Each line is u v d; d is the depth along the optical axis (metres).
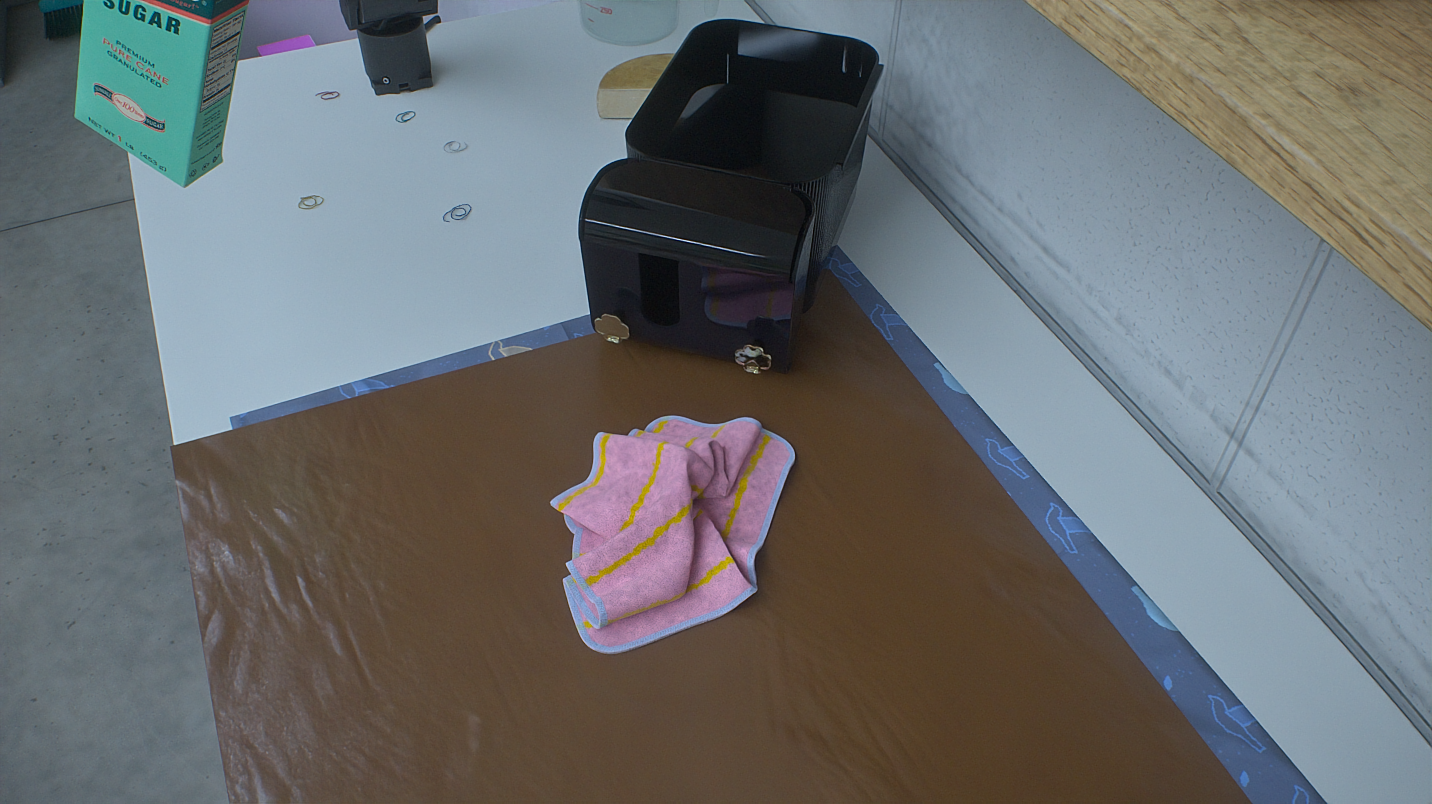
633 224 0.793
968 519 0.773
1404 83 0.427
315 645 0.699
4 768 1.598
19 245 2.393
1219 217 0.720
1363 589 0.692
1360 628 0.703
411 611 0.717
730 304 0.809
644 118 0.885
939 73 0.962
